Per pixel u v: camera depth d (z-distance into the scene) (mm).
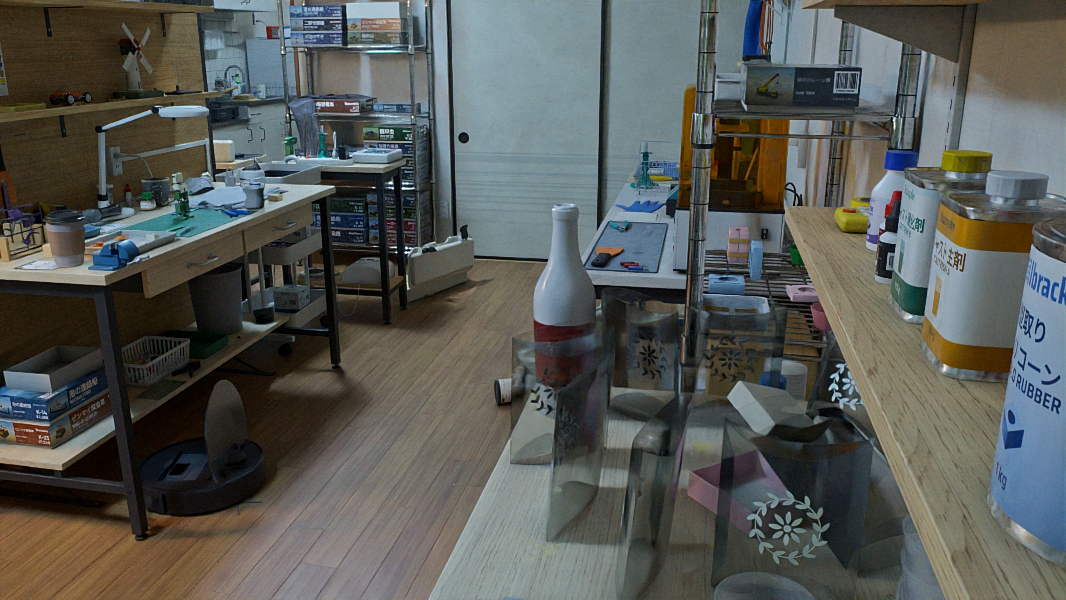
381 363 3398
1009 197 512
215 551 2136
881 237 732
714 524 882
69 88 2614
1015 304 507
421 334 3735
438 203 4952
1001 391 509
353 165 3693
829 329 1255
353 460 2608
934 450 435
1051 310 331
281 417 2907
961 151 629
